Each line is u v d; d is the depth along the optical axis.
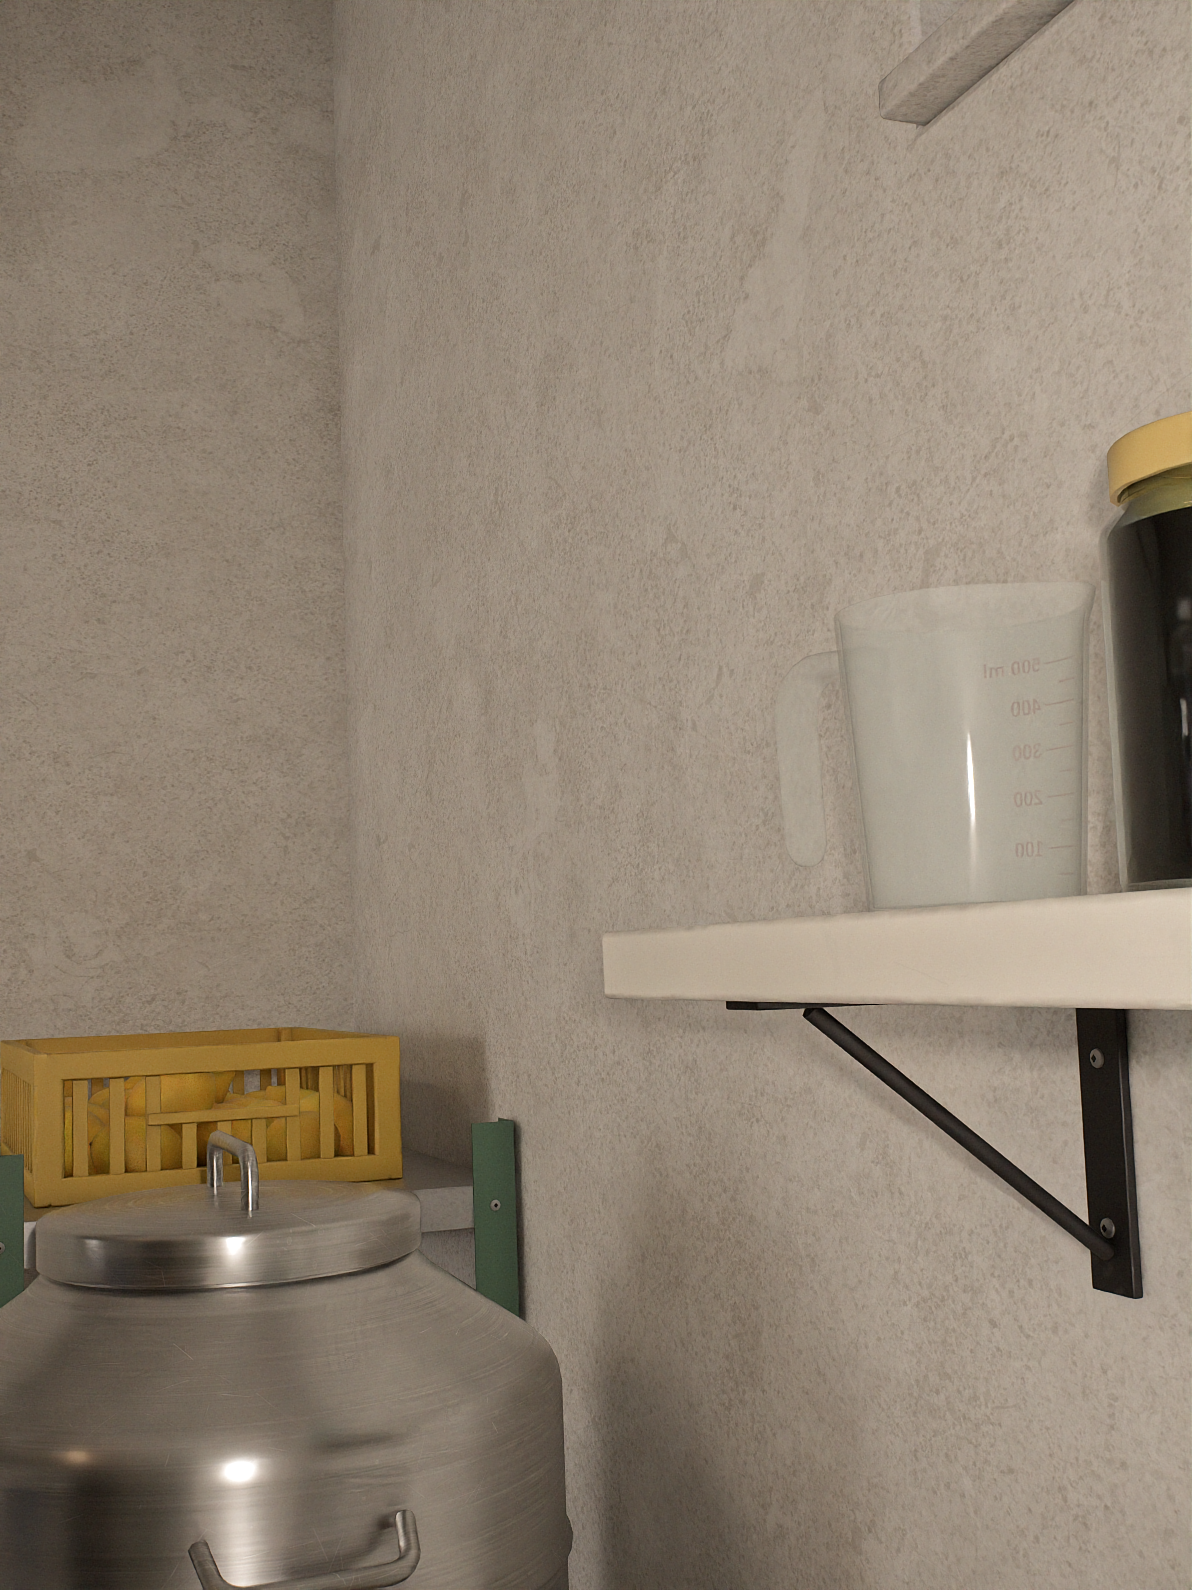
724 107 1.104
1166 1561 0.714
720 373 1.108
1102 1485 0.752
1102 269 0.755
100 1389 0.884
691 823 1.147
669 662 1.181
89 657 1.944
